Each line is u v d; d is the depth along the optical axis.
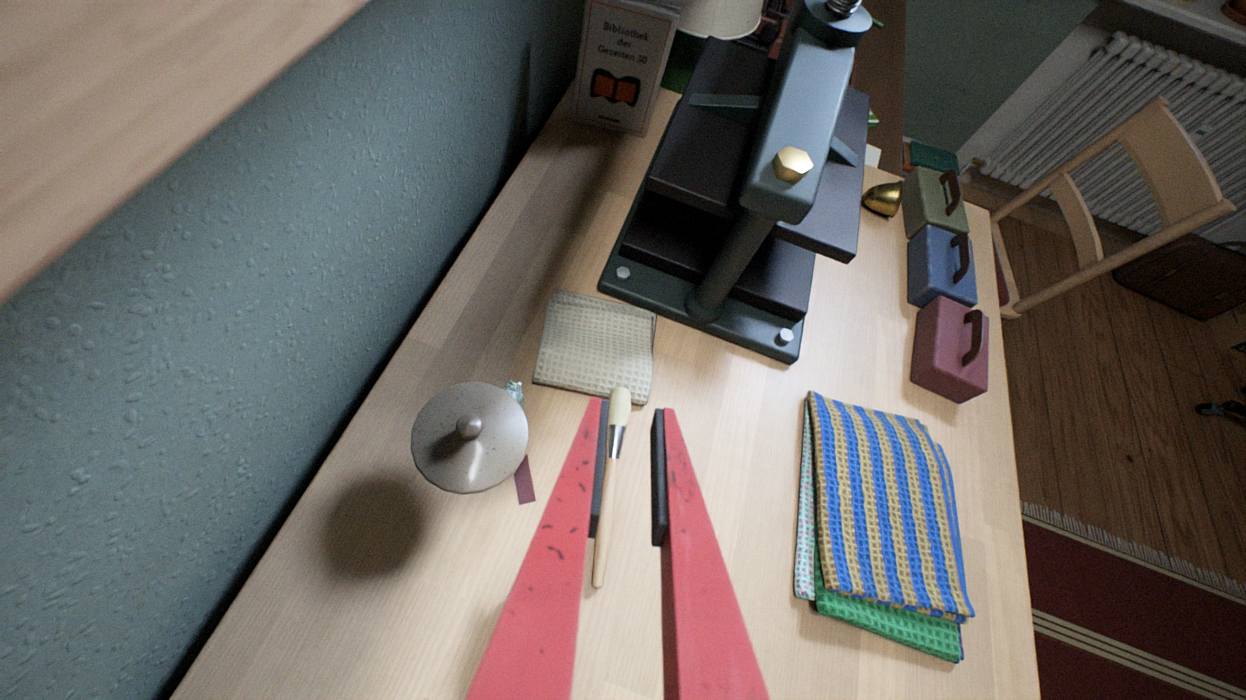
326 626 0.416
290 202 0.347
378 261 0.491
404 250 0.534
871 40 1.342
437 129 0.506
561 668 0.072
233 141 0.286
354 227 0.431
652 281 0.622
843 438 0.552
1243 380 2.031
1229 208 0.978
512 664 0.071
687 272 0.617
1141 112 1.182
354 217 0.426
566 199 0.690
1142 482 1.702
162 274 0.274
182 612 0.400
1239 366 2.068
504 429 0.432
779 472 0.551
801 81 0.453
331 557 0.440
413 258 0.562
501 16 0.550
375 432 0.497
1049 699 1.310
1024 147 2.056
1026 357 1.887
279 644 0.405
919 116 2.070
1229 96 1.720
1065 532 1.553
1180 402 1.912
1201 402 1.931
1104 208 2.151
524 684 0.069
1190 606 1.505
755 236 0.479
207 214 0.287
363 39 0.357
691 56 0.928
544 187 0.694
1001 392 0.658
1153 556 1.573
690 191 0.520
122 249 0.248
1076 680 1.345
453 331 0.565
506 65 0.611
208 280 0.305
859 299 0.694
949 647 0.477
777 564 0.503
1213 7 1.608
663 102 0.831
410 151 0.472
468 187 0.638
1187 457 1.788
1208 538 1.640
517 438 0.433
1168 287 2.094
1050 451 1.699
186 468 0.346
